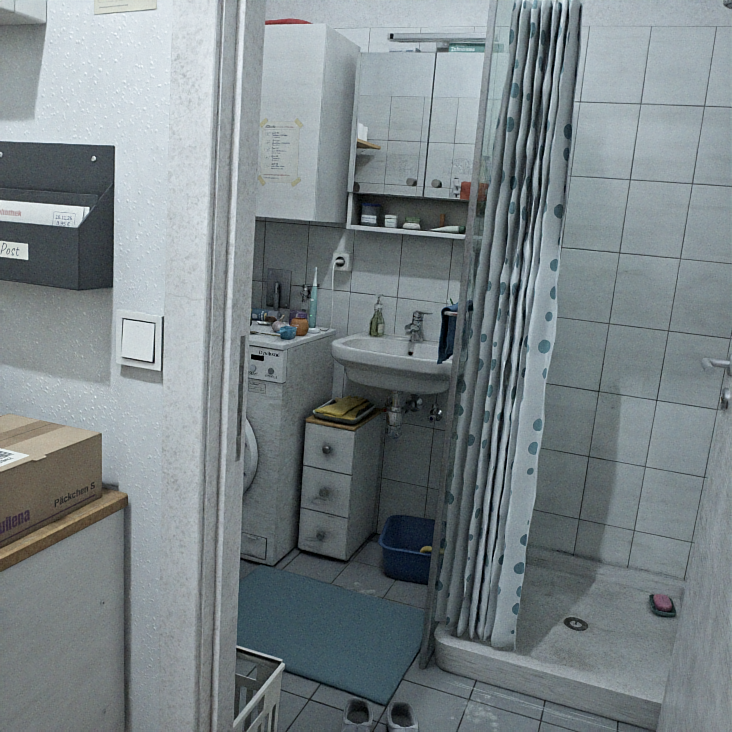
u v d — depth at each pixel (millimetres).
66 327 1067
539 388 1880
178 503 1030
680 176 2339
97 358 1055
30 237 972
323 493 2620
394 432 2577
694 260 2369
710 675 1218
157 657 1115
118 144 979
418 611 2374
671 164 2343
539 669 1963
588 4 2354
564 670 1967
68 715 1016
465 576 2019
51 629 959
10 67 1024
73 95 992
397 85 2480
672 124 2321
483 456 1956
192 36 896
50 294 1067
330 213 2618
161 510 1044
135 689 1144
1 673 883
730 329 2363
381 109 2515
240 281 1001
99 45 963
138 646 1125
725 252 2329
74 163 1007
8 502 870
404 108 2485
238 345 1022
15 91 1028
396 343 2681
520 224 1807
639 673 2068
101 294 1032
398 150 2518
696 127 2297
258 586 2452
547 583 2568
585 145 2428
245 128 953
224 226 965
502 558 2004
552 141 1759
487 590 2013
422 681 2030
